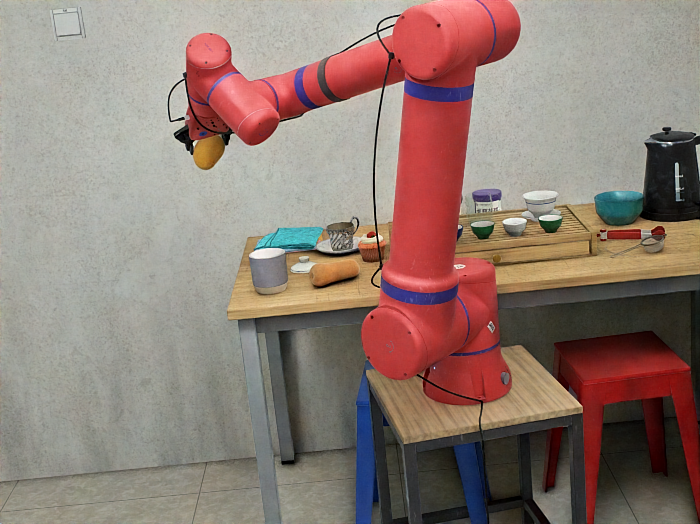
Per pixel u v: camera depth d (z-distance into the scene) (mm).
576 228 2677
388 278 2112
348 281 2628
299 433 3332
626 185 3118
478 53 1944
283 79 2389
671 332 3253
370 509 2646
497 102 3043
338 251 2828
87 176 3087
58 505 3176
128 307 3204
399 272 2101
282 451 3272
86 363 3254
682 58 3015
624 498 2896
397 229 2078
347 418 3319
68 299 3194
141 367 3260
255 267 2574
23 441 3326
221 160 3079
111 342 3235
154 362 3256
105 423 3312
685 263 2504
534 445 3241
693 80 3033
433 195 2014
